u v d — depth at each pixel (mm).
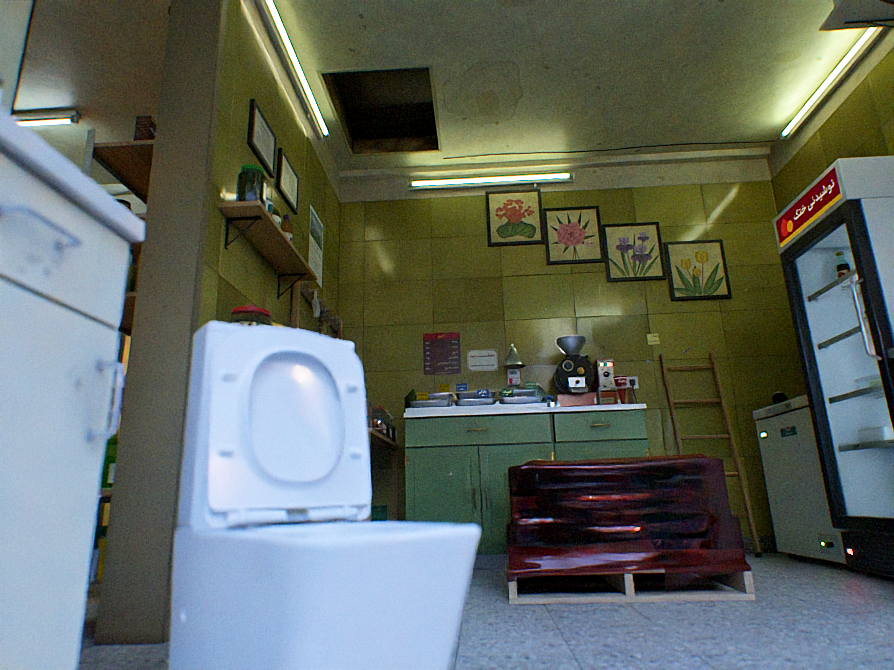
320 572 698
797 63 3449
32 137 772
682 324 4039
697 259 4139
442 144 4133
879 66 3127
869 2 2553
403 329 4133
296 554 706
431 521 3268
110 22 3004
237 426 1047
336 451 1162
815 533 2985
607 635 1675
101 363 916
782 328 3995
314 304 3356
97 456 906
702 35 3213
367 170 4408
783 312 4024
